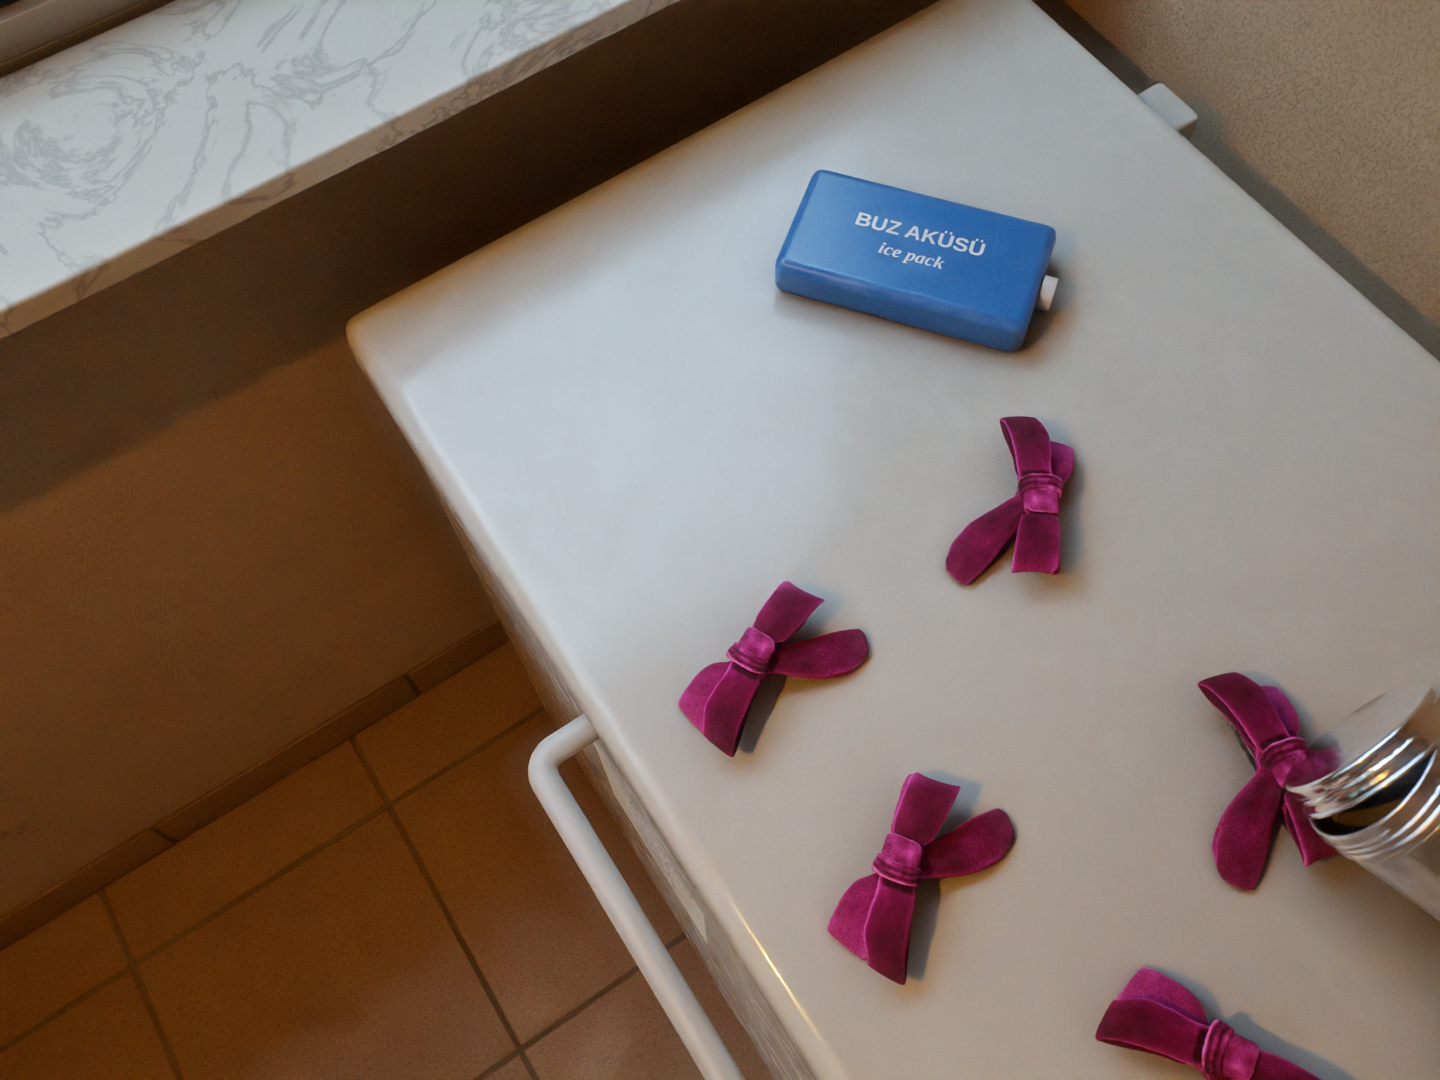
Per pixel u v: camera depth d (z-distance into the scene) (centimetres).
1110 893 68.8
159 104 80.5
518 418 83.6
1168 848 69.6
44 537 103.8
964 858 68.7
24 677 116.5
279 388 105.8
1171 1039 63.0
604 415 83.4
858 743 73.0
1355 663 73.7
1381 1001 65.9
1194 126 94.7
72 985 151.8
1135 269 86.4
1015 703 73.6
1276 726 69.6
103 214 76.8
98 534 107.2
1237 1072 62.4
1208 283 85.7
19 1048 149.0
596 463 81.8
